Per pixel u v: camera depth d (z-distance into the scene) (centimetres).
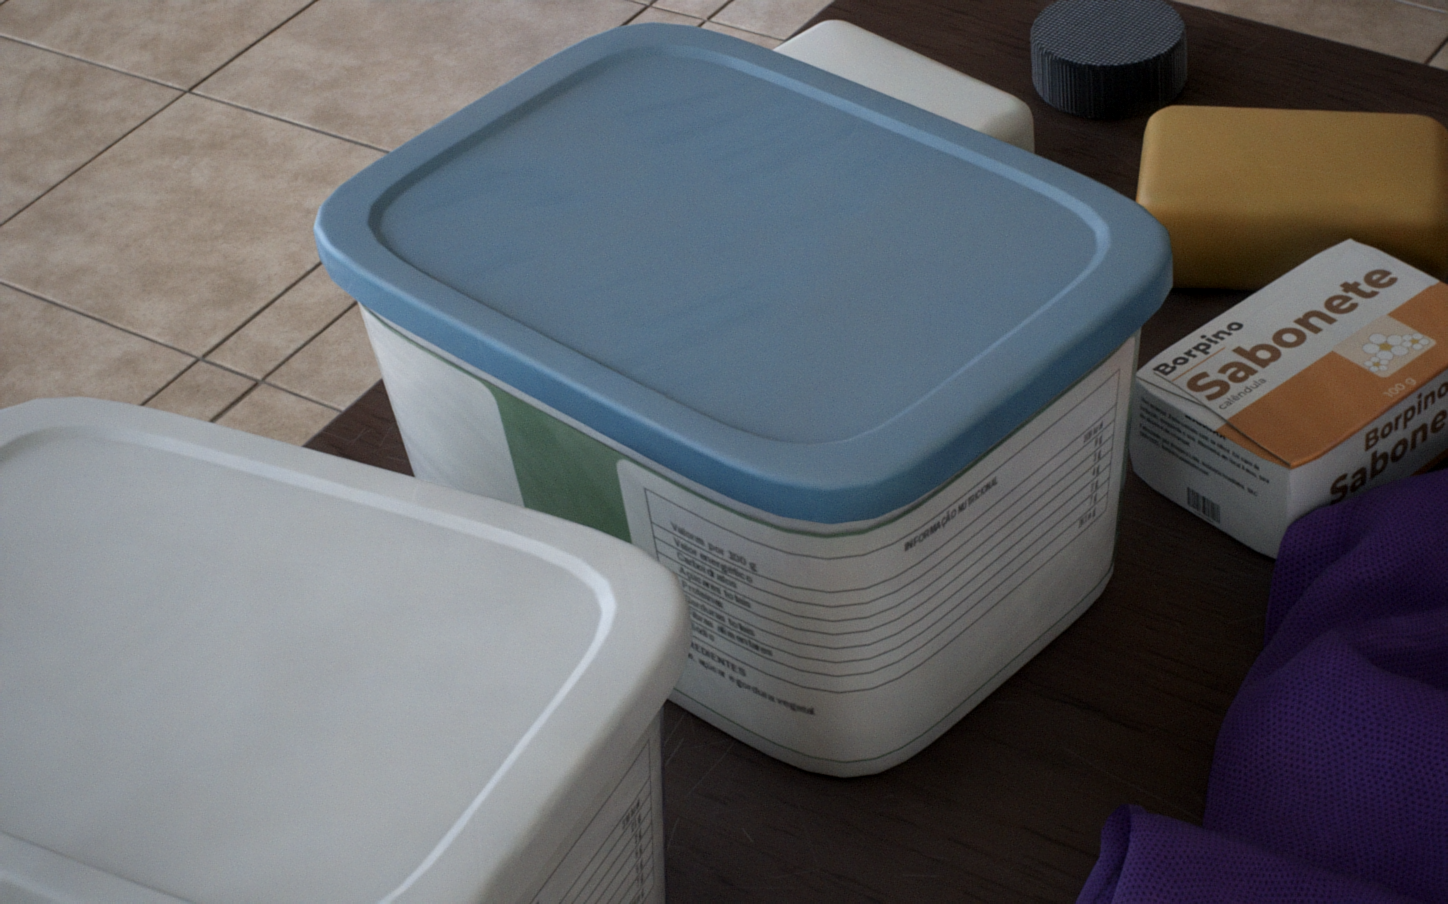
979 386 62.8
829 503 60.9
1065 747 68.5
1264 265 81.0
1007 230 67.7
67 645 59.3
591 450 66.2
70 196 241.8
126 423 64.9
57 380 220.5
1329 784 63.9
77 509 62.9
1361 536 70.2
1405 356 73.6
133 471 63.8
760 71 74.4
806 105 73.0
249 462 63.4
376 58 254.6
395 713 56.7
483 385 68.2
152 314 226.3
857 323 65.4
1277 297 76.2
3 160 247.9
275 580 60.3
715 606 66.4
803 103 73.1
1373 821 63.1
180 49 259.9
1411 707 63.9
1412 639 66.9
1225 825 64.3
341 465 62.9
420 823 54.2
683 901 65.8
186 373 219.4
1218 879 60.5
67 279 231.6
